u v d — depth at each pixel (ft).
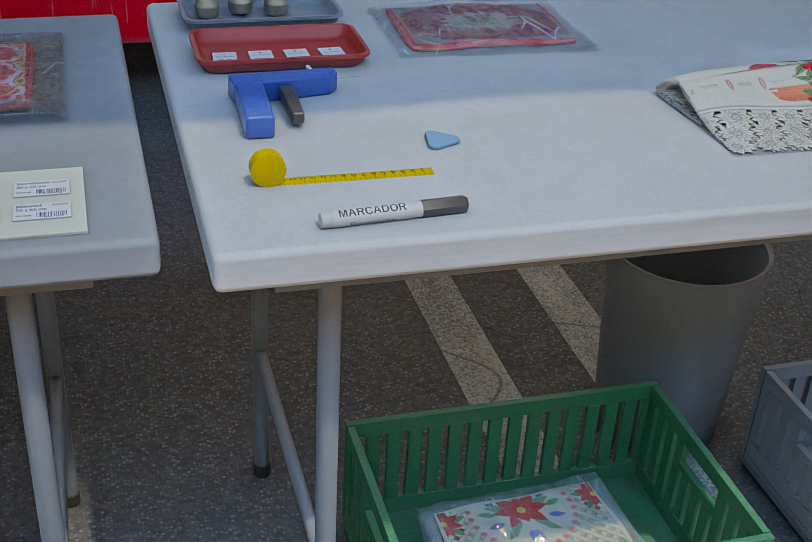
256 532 5.750
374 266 3.369
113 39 4.656
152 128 9.864
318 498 4.255
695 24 5.230
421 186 3.654
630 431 6.021
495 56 4.718
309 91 4.219
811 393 6.259
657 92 4.433
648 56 4.821
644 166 3.875
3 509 5.786
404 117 4.122
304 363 7.018
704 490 5.506
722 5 5.507
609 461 6.127
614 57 4.787
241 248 3.256
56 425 5.105
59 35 4.665
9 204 3.386
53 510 3.968
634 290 5.961
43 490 3.909
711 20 5.295
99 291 7.591
